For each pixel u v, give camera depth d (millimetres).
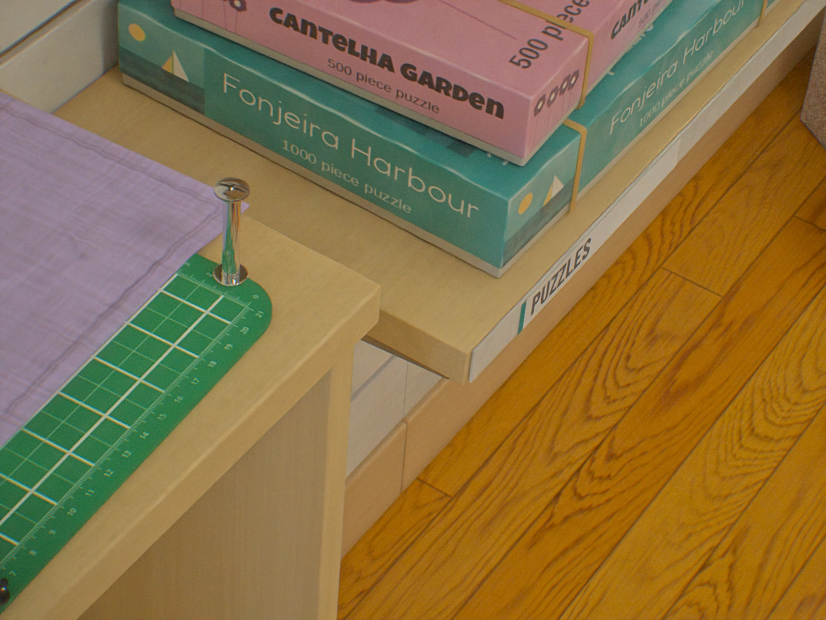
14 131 1085
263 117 1250
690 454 2134
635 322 2261
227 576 1207
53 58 1265
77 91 1302
